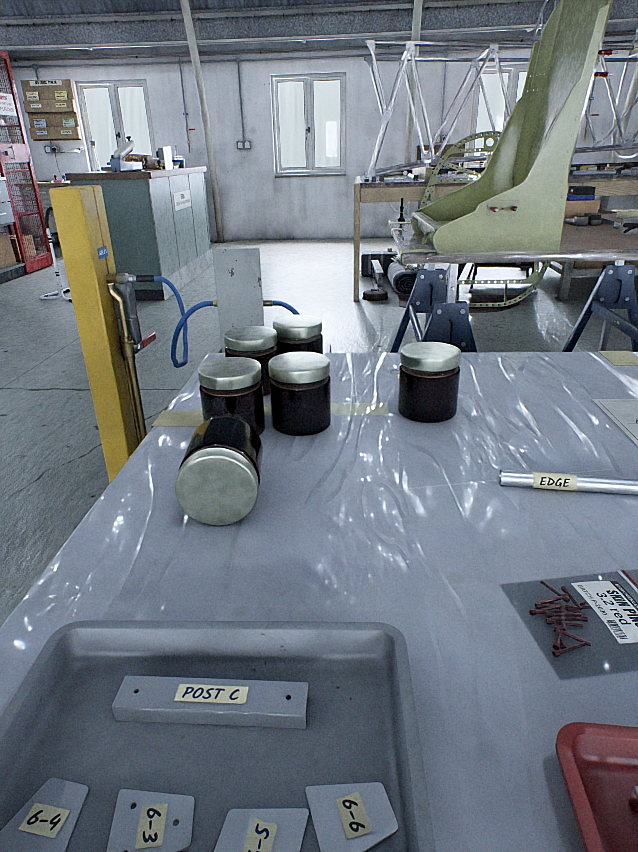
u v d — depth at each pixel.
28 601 0.448
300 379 0.661
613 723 0.343
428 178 4.115
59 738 0.338
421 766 0.292
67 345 3.625
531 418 0.724
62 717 0.351
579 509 0.542
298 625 0.380
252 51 6.916
